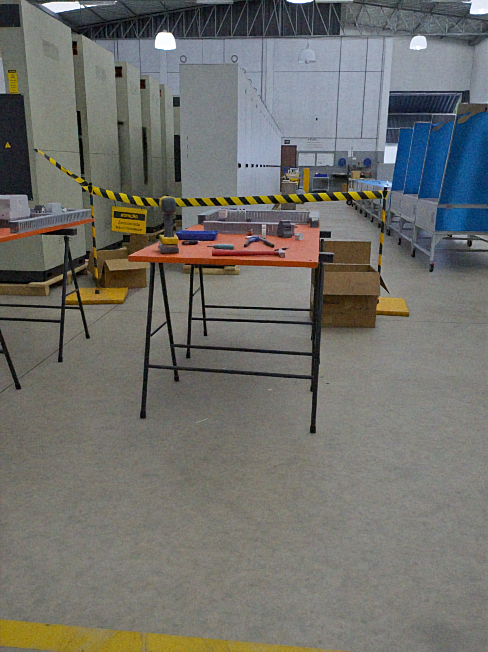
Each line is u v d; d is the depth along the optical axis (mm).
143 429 2509
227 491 2038
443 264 6902
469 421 2624
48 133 4966
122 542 1757
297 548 1738
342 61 24125
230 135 5716
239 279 5854
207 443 2389
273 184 13440
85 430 2494
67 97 5335
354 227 11045
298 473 2163
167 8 24099
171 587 1572
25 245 4954
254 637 1408
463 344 3771
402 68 27472
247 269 6427
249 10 24080
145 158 9930
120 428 2516
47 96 4920
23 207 3251
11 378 3089
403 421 2616
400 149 9184
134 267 5158
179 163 10655
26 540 1761
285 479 2120
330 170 25409
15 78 4570
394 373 3226
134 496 2001
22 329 4004
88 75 5831
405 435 2480
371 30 27153
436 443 2410
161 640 1395
